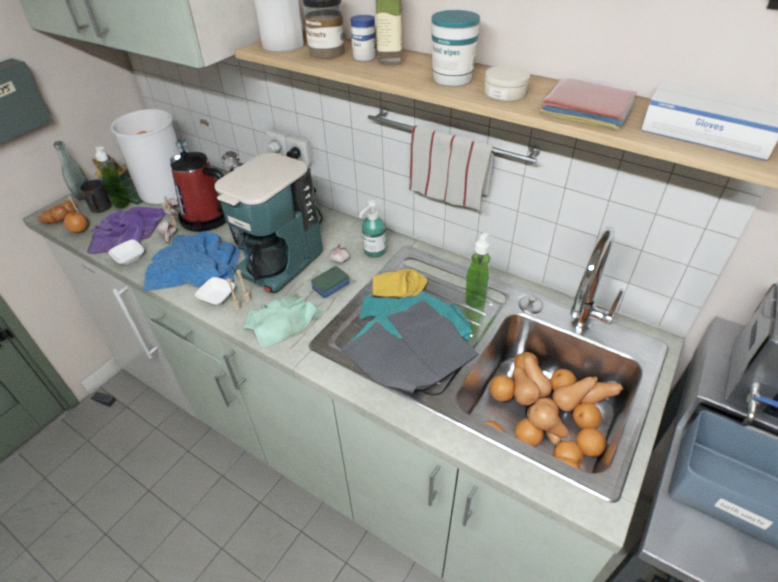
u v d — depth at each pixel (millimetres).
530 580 1285
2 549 1826
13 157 1717
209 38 1258
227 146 1913
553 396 1339
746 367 968
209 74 1729
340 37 1227
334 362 1294
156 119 1806
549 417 1217
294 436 1594
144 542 1844
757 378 964
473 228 1501
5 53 1586
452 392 1217
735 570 914
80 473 2046
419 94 1092
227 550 1821
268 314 1386
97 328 2199
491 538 1261
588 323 1344
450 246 1595
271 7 1224
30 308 1957
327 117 1554
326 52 1235
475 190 1348
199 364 1684
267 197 1289
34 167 1788
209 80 1747
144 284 1519
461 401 1275
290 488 1988
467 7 1139
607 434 1315
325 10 1248
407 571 1759
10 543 1842
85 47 1787
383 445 1278
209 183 1649
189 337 1583
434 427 1152
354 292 1479
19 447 2129
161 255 1554
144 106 2065
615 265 1315
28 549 1827
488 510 1180
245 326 1376
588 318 1327
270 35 1271
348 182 1673
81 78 1815
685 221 1147
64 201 1787
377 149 1522
